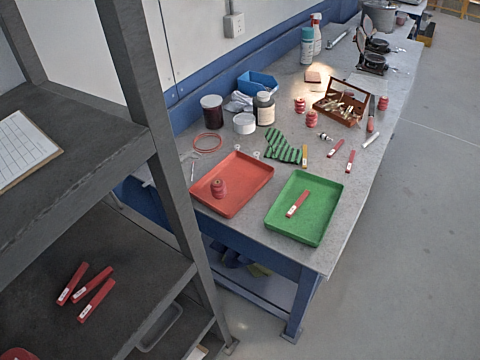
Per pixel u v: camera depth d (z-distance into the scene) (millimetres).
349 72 1467
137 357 863
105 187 374
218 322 1024
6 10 462
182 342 896
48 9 590
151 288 636
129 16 302
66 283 649
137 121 410
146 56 347
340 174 954
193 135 1151
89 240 735
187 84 1130
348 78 1413
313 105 1221
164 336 911
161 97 399
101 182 366
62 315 593
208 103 1084
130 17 303
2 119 472
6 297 622
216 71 1250
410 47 1729
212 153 1067
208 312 964
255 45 1423
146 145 411
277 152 1036
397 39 1832
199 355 1142
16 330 564
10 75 582
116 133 398
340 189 897
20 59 532
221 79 1251
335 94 1191
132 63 334
